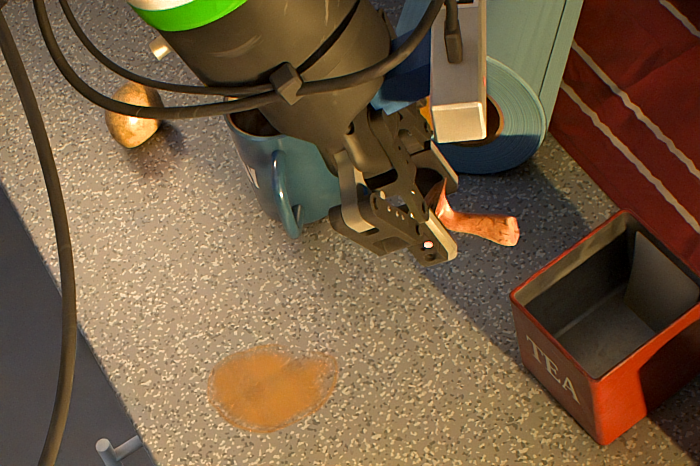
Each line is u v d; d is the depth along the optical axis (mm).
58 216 628
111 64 766
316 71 742
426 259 856
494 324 1078
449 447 1040
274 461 1077
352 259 1144
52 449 600
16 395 2378
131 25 1346
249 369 1122
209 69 733
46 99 1331
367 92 760
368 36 751
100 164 1272
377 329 1106
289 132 781
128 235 1223
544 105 1066
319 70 742
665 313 1007
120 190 1250
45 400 2356
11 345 2432
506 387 1050
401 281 1121
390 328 1103
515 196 1128
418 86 772
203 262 1186
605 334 1042
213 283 1173
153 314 1175
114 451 1247
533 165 1137
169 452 1108
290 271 1156
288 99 723
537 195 1123
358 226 785
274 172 1097
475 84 738
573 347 1045
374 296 1121
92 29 1359
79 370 2365
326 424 1079
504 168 1129
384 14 835
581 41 1182
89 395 2335
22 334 2436
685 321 955
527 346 1020
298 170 1124
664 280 995
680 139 1107
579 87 1160
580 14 1196
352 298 1126
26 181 1288
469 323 1085
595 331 1046
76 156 1285
